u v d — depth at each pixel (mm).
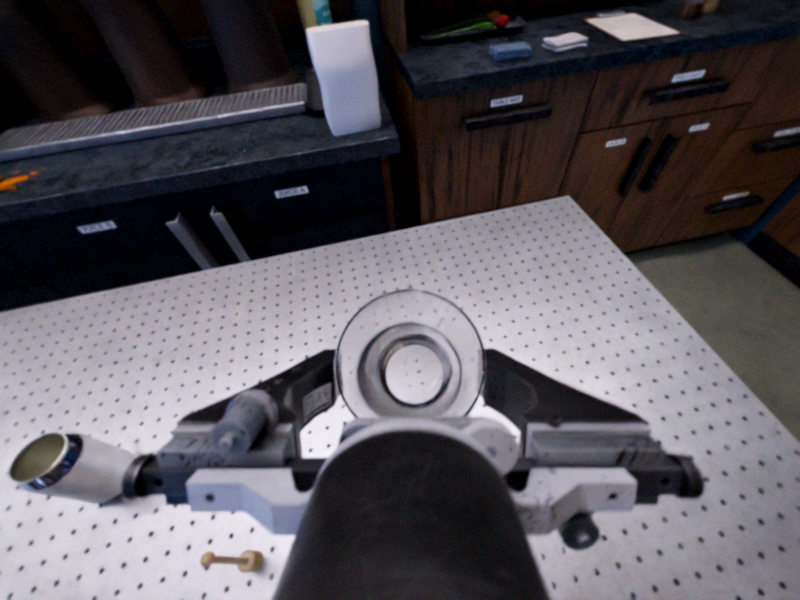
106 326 628
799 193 1384
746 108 1058
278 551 394
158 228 748
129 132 741
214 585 379
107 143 749
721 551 365
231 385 533
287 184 731
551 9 1105
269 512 91
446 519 58
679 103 996
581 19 1001
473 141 955
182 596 375
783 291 1447
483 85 826
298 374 157
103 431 501
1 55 728
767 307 1404
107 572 394
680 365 499
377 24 1086
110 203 665
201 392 529
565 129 985
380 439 82
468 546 54
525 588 53
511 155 1014
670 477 104
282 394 137
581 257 649
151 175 654
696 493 101
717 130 1100
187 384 540
